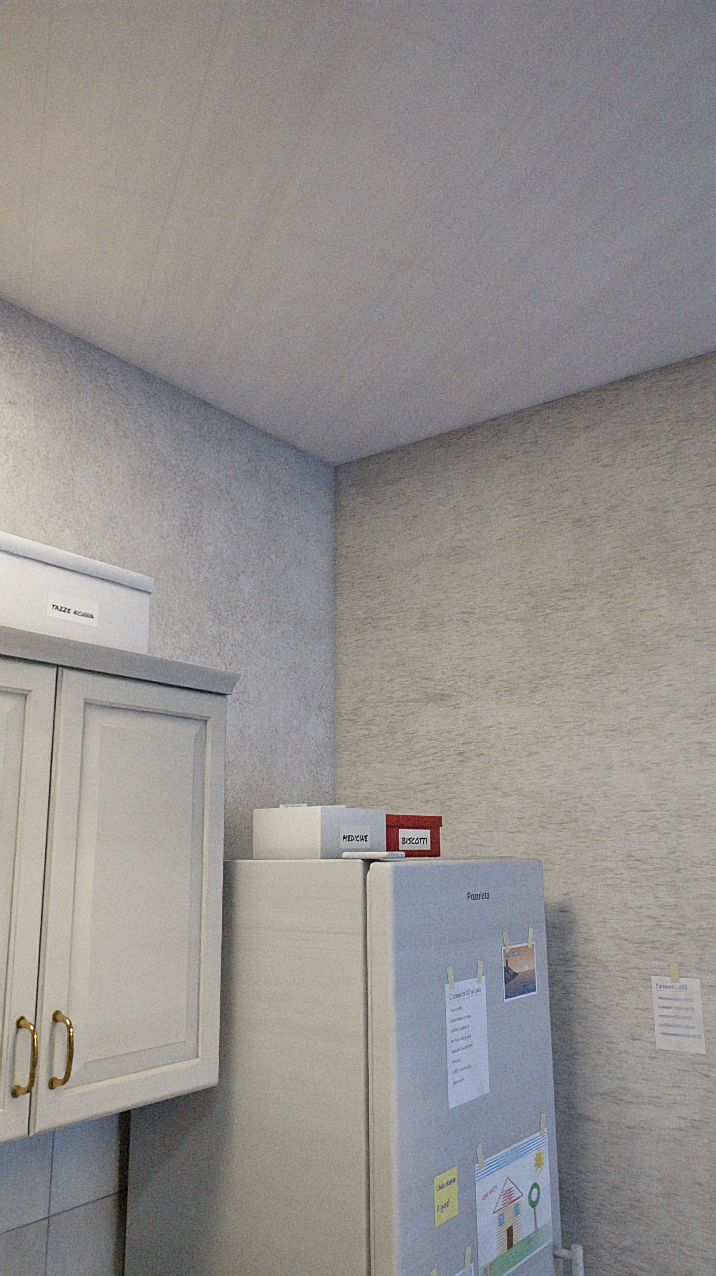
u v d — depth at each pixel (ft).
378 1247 5.106
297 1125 5.546
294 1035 5.670
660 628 7.261
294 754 8.413
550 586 7.872
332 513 9.385
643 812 7.091
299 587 8.802
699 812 6.854
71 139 5.144
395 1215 5.090
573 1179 6.924
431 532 8.678
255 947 5.961
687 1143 6.517
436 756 8.232
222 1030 6.001
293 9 4.367
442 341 7.217
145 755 5.618
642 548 7.458
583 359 7.504
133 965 5.337
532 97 4.892
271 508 8.637
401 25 4.458
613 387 7.851
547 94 4.874
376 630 8.852
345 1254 5.215
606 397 7.873
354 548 9.181
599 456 7.816
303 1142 5.501
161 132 5.101
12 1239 5.709
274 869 5.981
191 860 5.800
